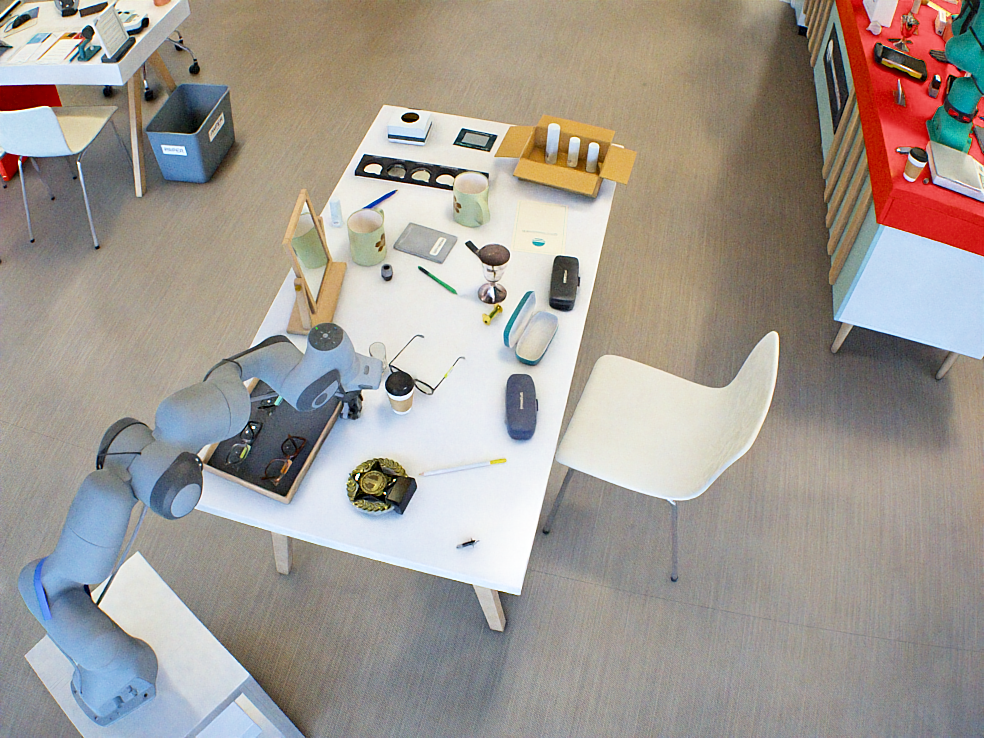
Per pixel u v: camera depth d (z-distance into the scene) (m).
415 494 1.826
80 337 2.988
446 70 4.040
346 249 2.245
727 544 2.595
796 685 2.320
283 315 2.105
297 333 2.063
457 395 1.981
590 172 2.458
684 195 3.544
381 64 4.064
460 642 2.388
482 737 2.224
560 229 2.315
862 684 2.314
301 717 2.230
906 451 2.817
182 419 1.329
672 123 3.852
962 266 2.470
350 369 1.694
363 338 2.069
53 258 3.233
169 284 3.152
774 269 3.309
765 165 3.707
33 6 3.222
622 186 3.557
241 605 2.418
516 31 4.295
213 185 3.496
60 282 3.153
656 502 2.677
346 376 1.699
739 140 3.808
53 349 2.951
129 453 1.305
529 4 4.489
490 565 1.735
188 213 3.390
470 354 2.052
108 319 3.043
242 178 3.523
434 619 2.426
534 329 2.100
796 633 2.419
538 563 2.543
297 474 1.833
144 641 1.633
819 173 3.705
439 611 2.442
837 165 3.051
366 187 2.394
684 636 2.414
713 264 3.306
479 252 2.059
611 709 2.281
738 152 3.751
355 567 2.512
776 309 3.182
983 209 2.283
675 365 3.001
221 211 3.398
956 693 2.277
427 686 2.306
